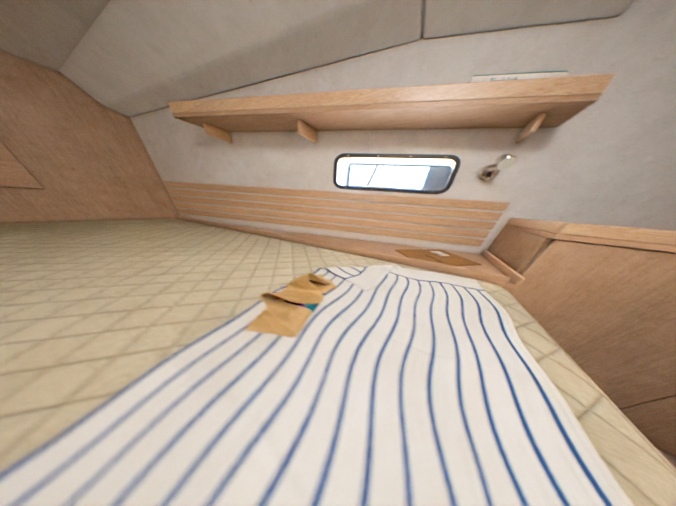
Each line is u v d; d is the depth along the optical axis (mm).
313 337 209
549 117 453
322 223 872
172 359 168
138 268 365
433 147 596
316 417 132
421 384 162
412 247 788
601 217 591
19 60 584
